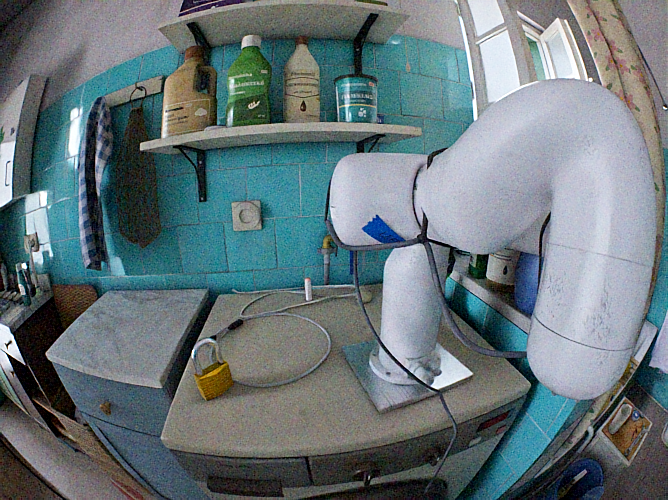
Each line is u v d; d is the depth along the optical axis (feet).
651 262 0.191
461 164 0.458
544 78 3.199
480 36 2.244
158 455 1.527
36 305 1.785
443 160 0.549
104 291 2.489
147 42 1.854
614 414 1.324
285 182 2.574
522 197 0.426
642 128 0.628
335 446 1.009
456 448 1.194
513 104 0.333
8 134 0.980
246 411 1.179
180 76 1.706
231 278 2.724
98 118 1.827
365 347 1.678
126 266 2.482
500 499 1.278
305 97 2.017
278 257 2.750
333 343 1.796
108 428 1.369
